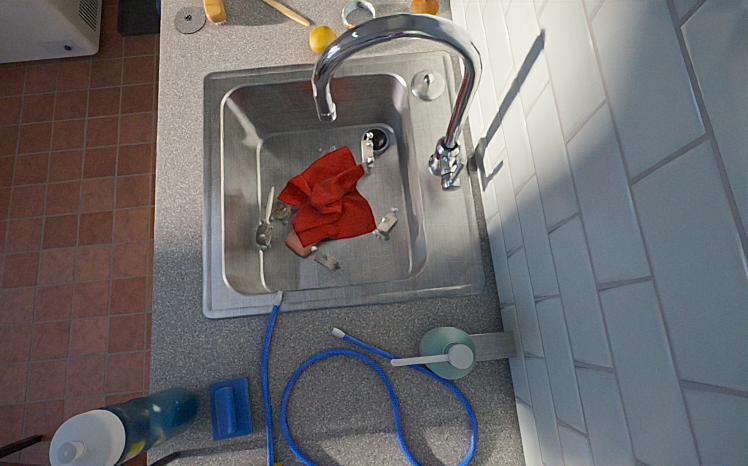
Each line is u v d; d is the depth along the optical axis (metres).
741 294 0.215
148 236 1.648
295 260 0.861
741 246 0.213
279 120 0.884
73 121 1.770
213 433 0.614
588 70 0.337
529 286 0.518
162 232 0.702
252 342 0.658
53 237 1.650
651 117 0.269
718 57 0.214
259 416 0.632
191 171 0.728
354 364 0.648
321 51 0.762
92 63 1.836
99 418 0.423
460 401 0.633
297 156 0.916
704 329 0.242
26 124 1.771
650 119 0.270
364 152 0.769
